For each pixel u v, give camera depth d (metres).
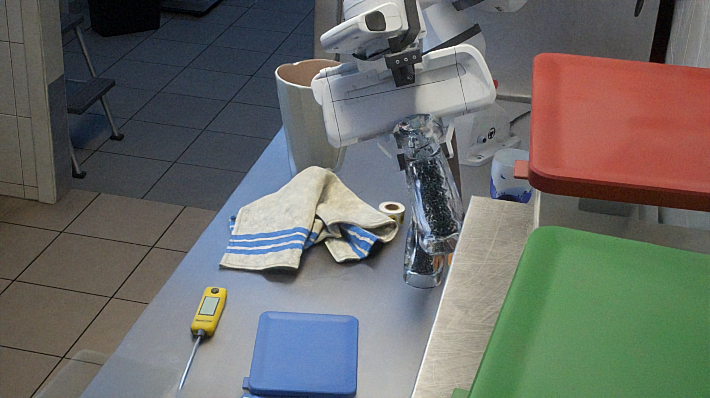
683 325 0.487
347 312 1.539
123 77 4.666
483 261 0.731
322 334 1.472
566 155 0.596
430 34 1.918
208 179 3.845
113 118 4.073
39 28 3.343
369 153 2.015
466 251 0.742
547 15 2.204
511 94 2.295
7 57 3.423
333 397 1.362
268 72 4.806
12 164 3.600
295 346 1.445
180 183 3.807
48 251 3.354
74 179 3.794
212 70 4.793
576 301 0.501
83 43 3.937
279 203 1.734
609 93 0.682
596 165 0.586
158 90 4.555
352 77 1.247
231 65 4.859
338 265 1.652
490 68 2.280
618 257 0.539
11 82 3.460
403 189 1.890
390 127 1.241
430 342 0.644
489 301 0.687
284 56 4.996
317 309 1.542
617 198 0.567
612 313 0.493
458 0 1.876
